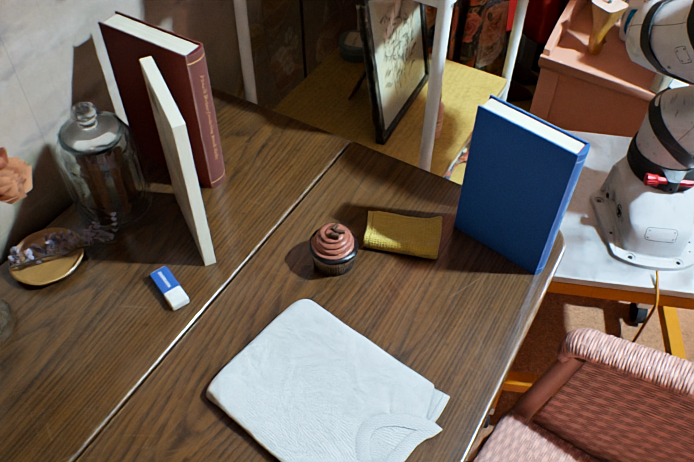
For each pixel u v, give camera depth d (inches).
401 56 47.56
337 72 53.57
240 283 33.94
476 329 32.30
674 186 41.99
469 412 29.42
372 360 30.55
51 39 33.65
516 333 32.17
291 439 28.06
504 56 68.24
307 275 34.34
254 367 30.31
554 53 56.76
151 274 33.64
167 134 30.32
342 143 41.11
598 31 54.62
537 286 34.06
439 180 39.08
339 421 28.77
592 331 39.81
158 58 32.92
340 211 37.33
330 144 41.04
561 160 28.99
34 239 35.35
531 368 64.36
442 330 32.24
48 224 37.77
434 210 37.48
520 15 49.08
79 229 36.26
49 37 33.49
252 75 44.88
